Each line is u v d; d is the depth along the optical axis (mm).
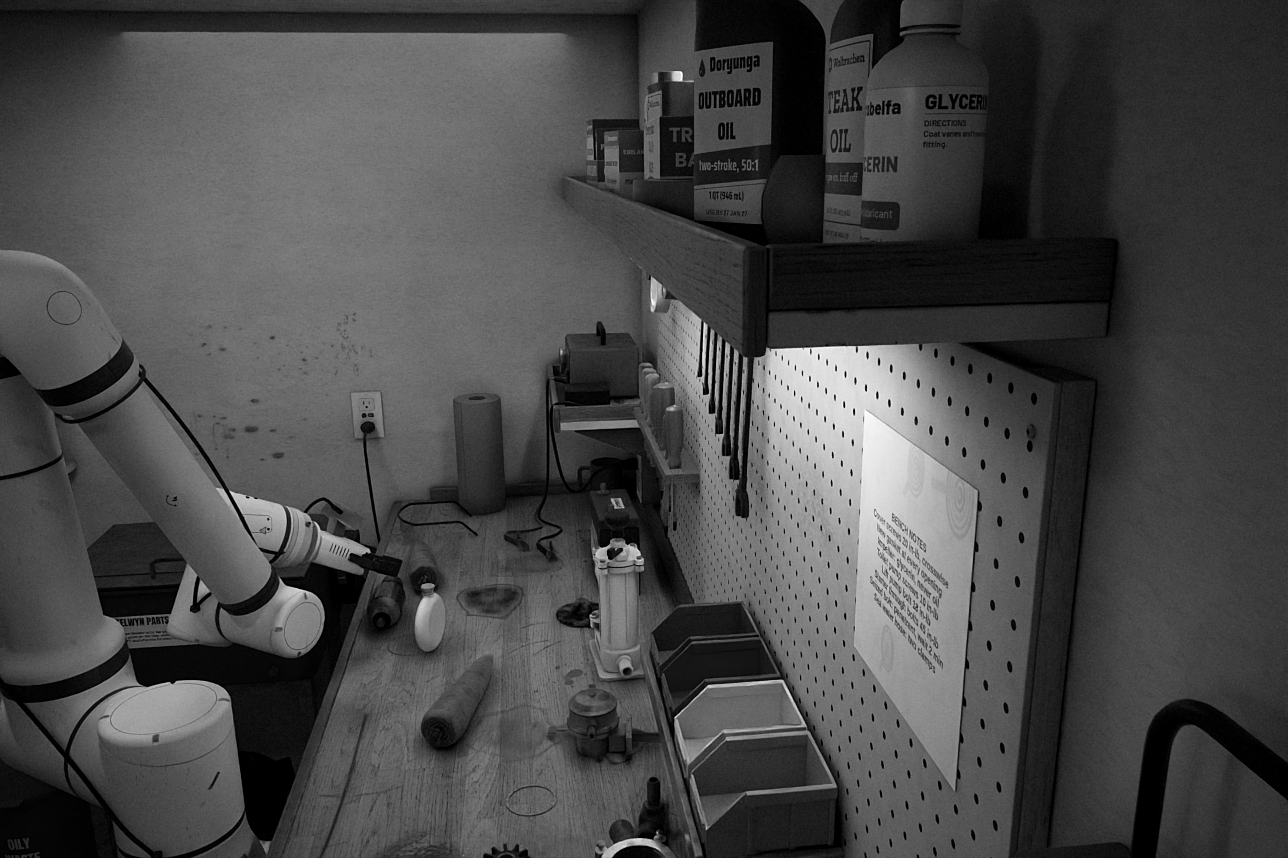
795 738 953
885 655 756
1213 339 417
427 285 2367
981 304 481
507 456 2497
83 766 1292
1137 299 468
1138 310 467
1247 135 393
